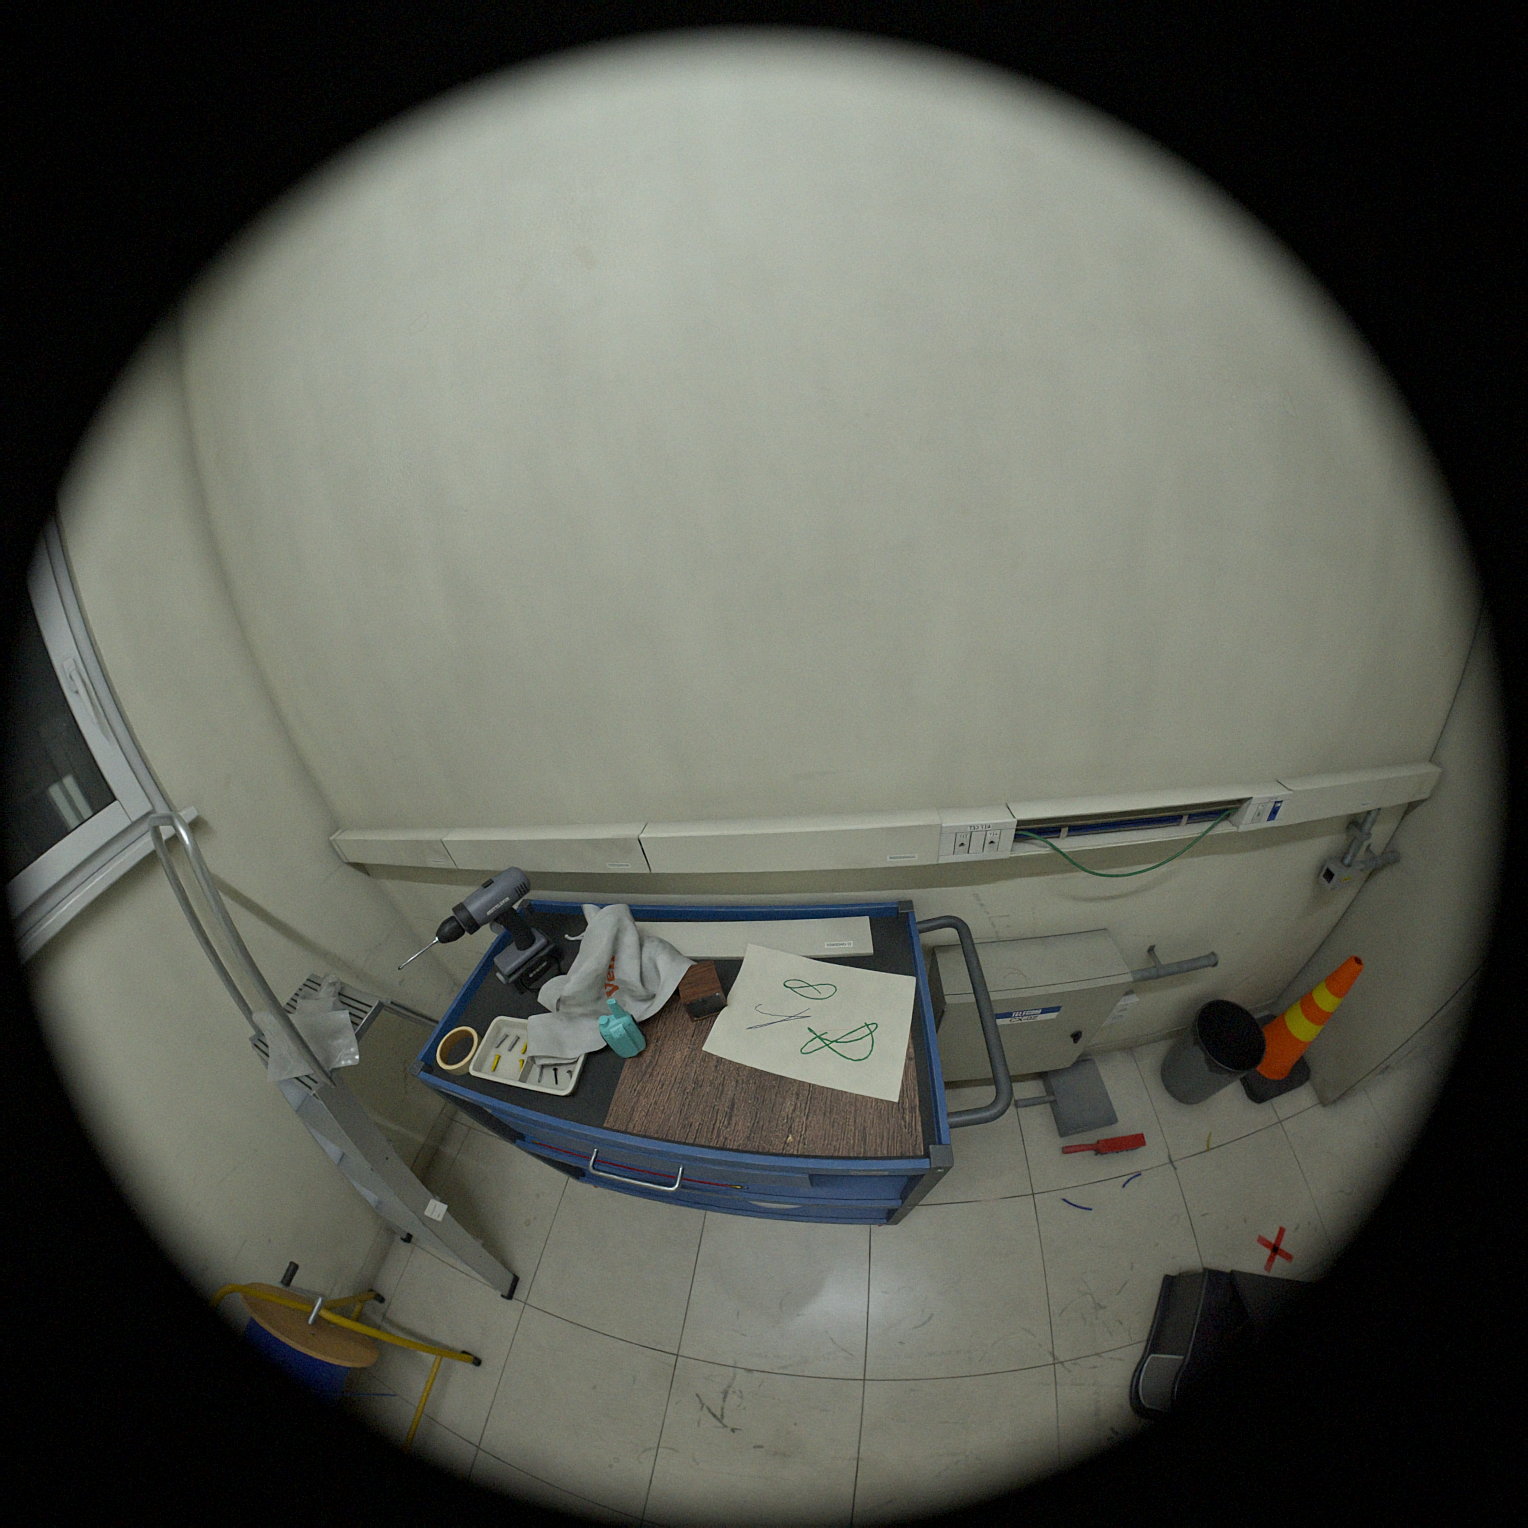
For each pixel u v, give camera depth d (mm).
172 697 506
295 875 813
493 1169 994
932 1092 484
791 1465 309
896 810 677
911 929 705
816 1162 416
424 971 1193
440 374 402
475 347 383
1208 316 226
